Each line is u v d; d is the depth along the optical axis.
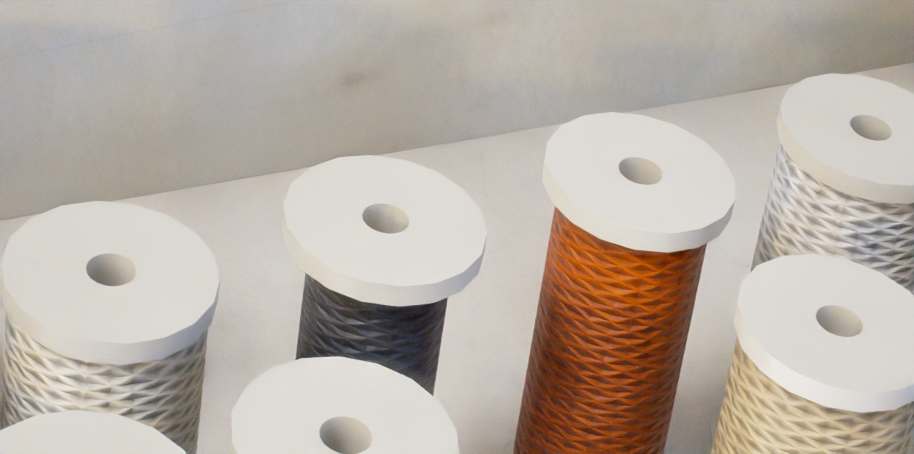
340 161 0.364
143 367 0.328
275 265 0.444
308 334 0.358
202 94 0.450
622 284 0.371
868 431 0.346
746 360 0.352
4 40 0.424
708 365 0.441
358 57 0.463
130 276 0.338
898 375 0.345
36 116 0.434
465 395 0.423
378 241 0.350
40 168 0.440
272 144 0.463
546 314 0.382
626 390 0.380
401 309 0.350
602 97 0.499
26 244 0.336
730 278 0.463
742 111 0.511
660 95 0.507
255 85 0.455
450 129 0.483
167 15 0.438
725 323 0.452
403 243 0.350
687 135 0.385
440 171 0.476
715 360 0.442
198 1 0.439
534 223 0.467
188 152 0.455
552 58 0.487
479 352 0.433
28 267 0.332
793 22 0.515
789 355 0.344
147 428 0.310
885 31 0.530
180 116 0.450
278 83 0.457
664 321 0.376
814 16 0.517
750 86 0.518
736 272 0.465
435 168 0.476
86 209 0.345
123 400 0.329
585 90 0.496
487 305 0.444
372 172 0.363
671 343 0.380
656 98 0.507
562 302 0.378
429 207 0.359
